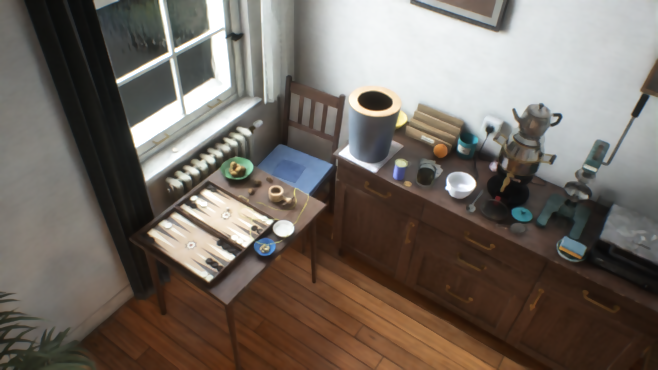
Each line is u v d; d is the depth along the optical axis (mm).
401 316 2979
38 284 2375
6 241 2136
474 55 2429
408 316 2985
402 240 2763
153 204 2800
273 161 3162
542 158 2289
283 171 3101
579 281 2226
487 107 2544
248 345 2807
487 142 2659
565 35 2145
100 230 2554
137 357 2730
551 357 2607
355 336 2875
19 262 2235
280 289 3071
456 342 2879
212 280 2271
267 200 2671
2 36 1775
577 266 2205
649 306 2078
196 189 2659
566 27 2125
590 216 2419
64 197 2285
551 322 2469
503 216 2365
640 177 2301
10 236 2142
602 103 2214
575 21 2093
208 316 2921
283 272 3159
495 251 2410
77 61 1902
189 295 3013
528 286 2414
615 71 2112
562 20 2119
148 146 2696
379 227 2814
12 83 1873
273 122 3455
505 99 2464
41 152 2093
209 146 2990
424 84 2681
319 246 3316
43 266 2354
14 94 1897
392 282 3144
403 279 2941
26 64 1886
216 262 2358
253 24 2849
